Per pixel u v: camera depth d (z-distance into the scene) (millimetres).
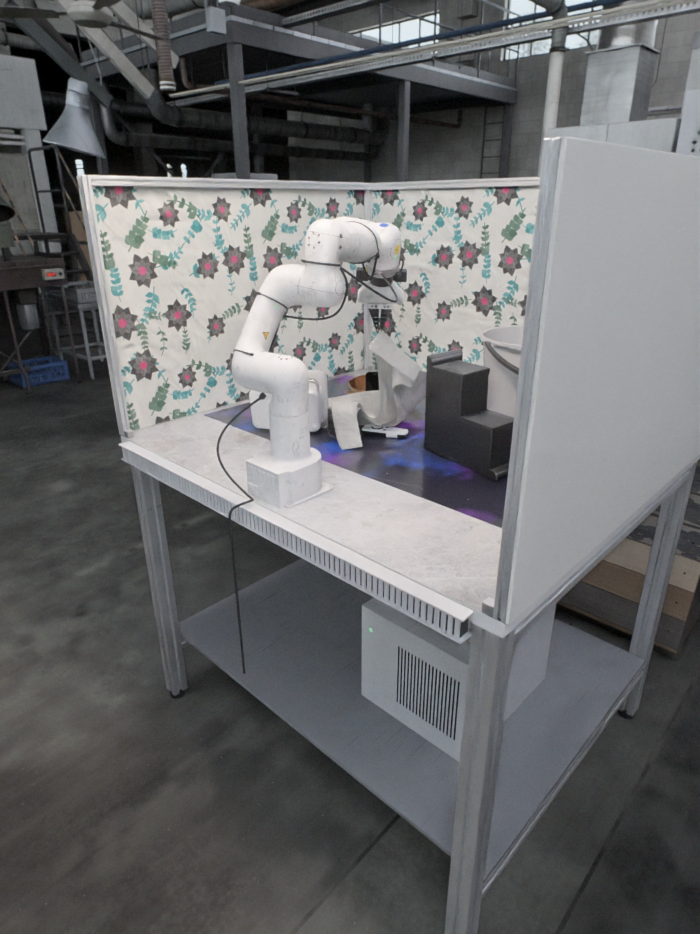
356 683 1650
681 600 1968
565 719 1530
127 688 1961
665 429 1179
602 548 1167
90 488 3350
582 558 1025
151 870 1424
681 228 941
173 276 1581
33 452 3844
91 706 1891
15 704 1901
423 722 1463
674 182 869
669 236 913
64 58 4054
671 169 848
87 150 4236
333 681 1657
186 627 1872
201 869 1425
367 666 1555
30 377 5203
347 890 1380
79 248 6938
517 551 818
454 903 1175
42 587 2483
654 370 1033
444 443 1421
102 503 3180
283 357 1167
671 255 941
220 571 2584
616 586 2103
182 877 1409
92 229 1385
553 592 1013
